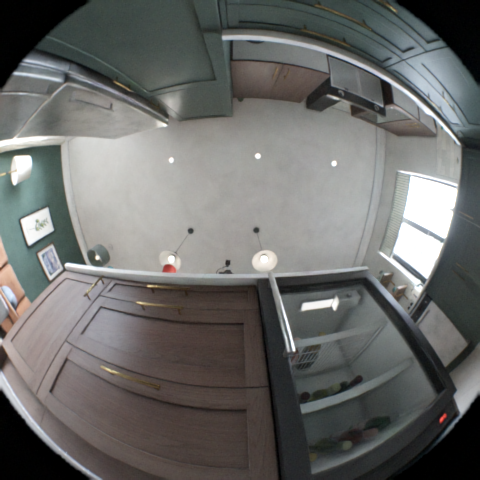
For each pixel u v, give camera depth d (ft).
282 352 1.229
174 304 1.924
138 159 6.363
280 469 0.324
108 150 5.959
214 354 1.354
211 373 1.143
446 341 1.461
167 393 0.899
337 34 0.653
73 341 1.034
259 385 1.040
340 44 0.811
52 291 1.630
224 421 0.745
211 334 1.578
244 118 5.860
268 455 0.443
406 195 5.030
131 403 0.722
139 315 1.692
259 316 1.792
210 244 8.322
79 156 5.781
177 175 6.832
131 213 7.480
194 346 1.422
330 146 6.302
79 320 1.347
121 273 2.250
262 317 1.743
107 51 0.636
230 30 0.875
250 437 0.604
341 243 8.465
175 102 3.125
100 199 7.021
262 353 1.346
